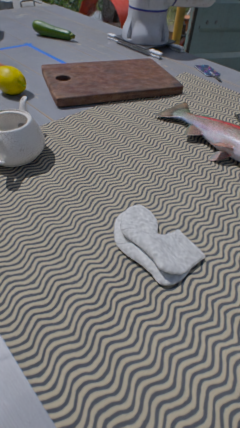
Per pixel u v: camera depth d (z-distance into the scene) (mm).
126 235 432
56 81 800
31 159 554
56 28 1143
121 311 375
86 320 363
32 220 474
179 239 450
